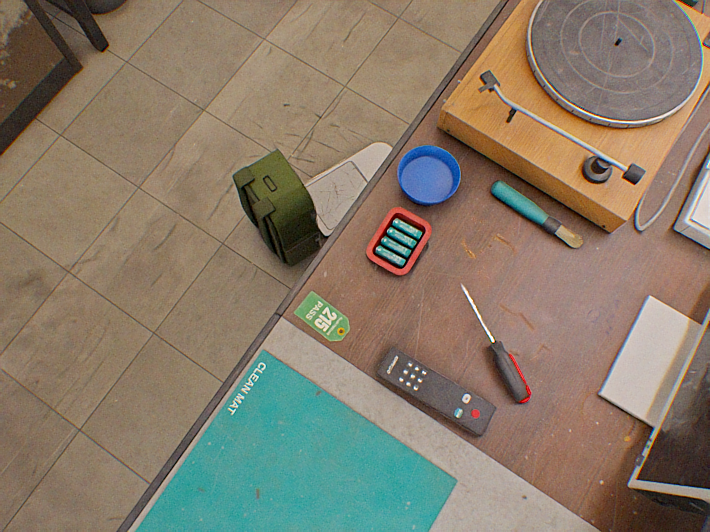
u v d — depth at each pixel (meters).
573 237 0.936
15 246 1.780
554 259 0.945
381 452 0.857
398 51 1.986
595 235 0.957
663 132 0.931
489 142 0.937
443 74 1.962
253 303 1.738
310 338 0.905
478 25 2.019
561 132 0.877
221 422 0.866
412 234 0.938
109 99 1.924
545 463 0.857
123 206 1.819
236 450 0.855
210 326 1.717
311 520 0.830
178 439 1.628
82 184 1.839
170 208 1.819
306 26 2.011
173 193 1.833
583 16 0.965
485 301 0.924
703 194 0.928
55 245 1.782
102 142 1.880
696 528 0.833
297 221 1.519
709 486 0.606
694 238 0.942
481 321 0.894
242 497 0.837
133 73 1.953
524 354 0.902
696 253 0.950
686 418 0.729
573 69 0.936
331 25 2.013
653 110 0.917
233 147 1.879
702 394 0.726
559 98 0.926
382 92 1.941
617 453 0.862
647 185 0.905
